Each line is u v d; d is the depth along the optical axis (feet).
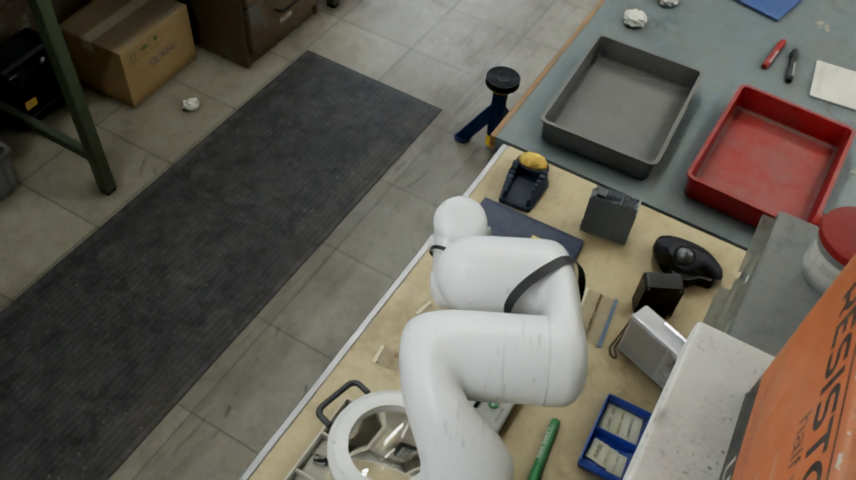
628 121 5.748
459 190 8.644
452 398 2.234
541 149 5.511
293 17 9.918
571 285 2.518
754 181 5.449
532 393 2.344
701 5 6.764
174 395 6.870
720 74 6.184
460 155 8.985
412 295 4.495
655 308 4.446
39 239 7.830
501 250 2.628
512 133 5.593
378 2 10.718
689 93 5.971
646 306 4.154
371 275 7.840
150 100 9.194
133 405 6.784
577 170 5.406
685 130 5.742
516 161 5.032
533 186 5.060
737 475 0.850
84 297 7.427
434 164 8.867
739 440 0.920
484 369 2.316
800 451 0.662
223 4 9.090
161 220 8.076
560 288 2.515
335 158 8.803
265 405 6.882
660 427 0.968
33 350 7.047
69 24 8.766
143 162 8.575
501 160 5.228
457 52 10.158
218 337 7.259
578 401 4.145
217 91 9.372
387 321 4.373
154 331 7.255
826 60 6.397
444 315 2.397
